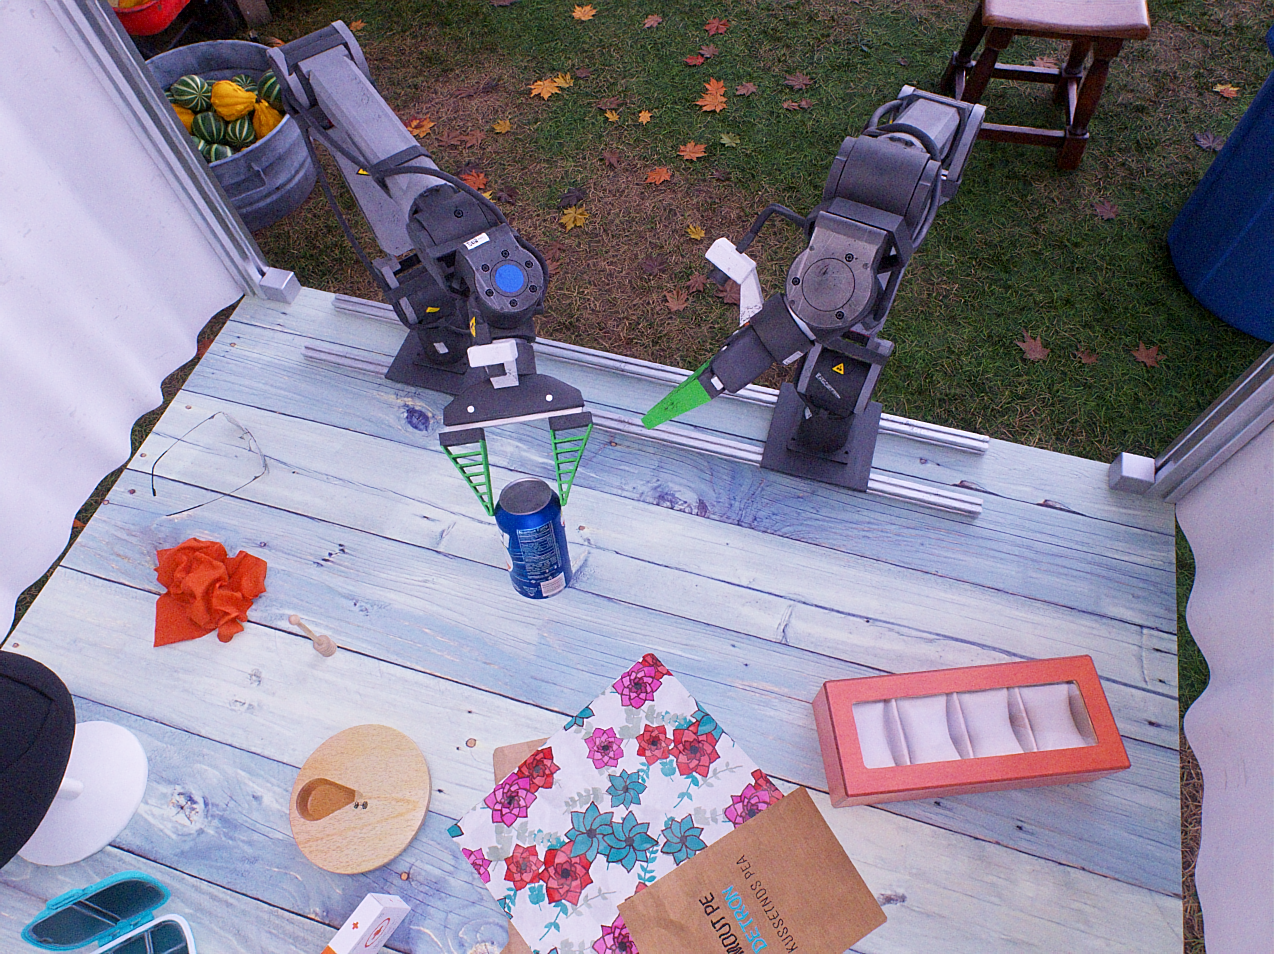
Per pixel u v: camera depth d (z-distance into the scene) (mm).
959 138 772
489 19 2824
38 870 868
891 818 866
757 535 1032
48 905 751
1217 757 852
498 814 878
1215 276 2030
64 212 952
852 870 841
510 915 829
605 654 963
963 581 993
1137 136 2426
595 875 845
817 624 973
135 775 903
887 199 579
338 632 987
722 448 1073
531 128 2535
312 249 2309
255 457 1114
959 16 2746
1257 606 844
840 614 978
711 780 888
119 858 871
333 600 1008
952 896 828
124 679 967
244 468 1106
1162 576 988
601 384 1155
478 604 999
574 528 1045
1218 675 911
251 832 879
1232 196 1925
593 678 949
